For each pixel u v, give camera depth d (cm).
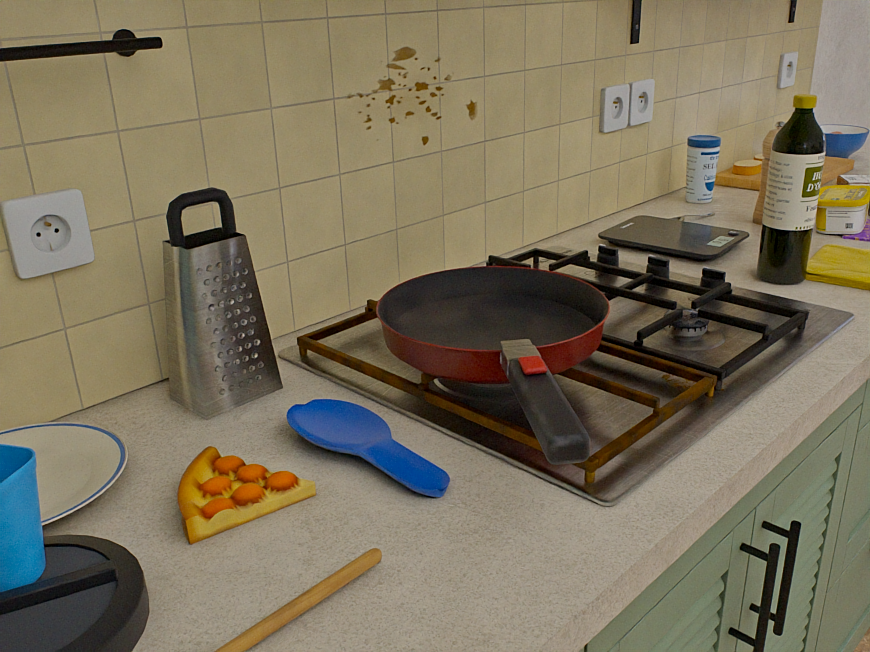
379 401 93.6
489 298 107.7
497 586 65.0
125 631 58.9
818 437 109.0
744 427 86.5
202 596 65.0
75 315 91.2
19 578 61.2
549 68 139.3
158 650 59.9
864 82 250.1
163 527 73.5
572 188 153.0
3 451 62.6
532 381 74.9
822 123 234.5
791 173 118.5
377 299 124.1
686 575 87.6
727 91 186.8
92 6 84.2
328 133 109.7
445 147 126.2
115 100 88.3
